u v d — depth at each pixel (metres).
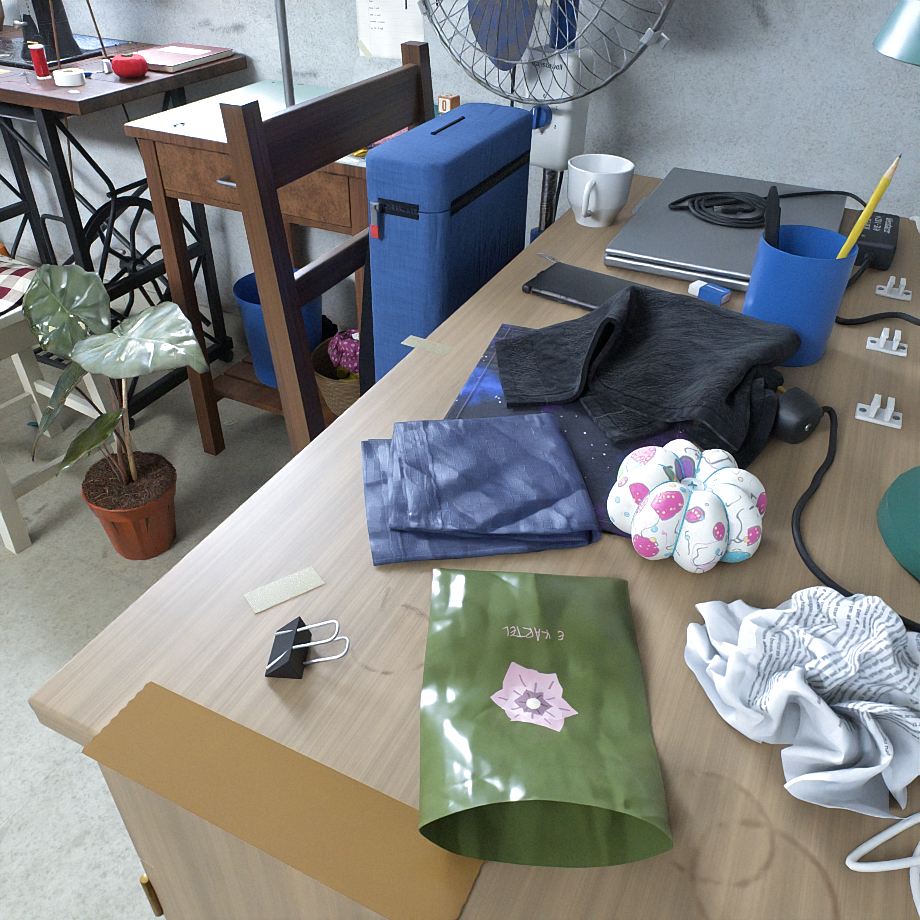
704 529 0.469
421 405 0.648
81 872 1.085
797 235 0.713
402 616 0.468
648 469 0.496
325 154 0.962
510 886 0.346
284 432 1.919
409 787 0.382
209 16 1.715
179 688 0.425
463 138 0.903
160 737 0.400
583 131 1.288
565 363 0.675
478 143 0.895
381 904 0.338
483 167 0.915
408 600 0.478
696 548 0.473
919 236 0.966
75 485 1.745
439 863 0.353
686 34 1.338
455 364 0.701
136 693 0.422
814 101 1.308
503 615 0.448
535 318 0.775
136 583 1.515
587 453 0.595
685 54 1.354
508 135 0.954
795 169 1.374
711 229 0.911
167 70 1.557
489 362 0.700
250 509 0.541
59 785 1.186
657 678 0.436
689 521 0.475
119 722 0.407
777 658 0.404
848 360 0.720
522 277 0.850
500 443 0.589
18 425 1.922
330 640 0.424
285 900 0.436
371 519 0.530
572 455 0.577
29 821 1.141
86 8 1.844
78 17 1.868
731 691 0.394
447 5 1.484
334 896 0.401
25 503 1.694
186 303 1.610
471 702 0.413
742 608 0.458
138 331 1.303
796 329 0.685
